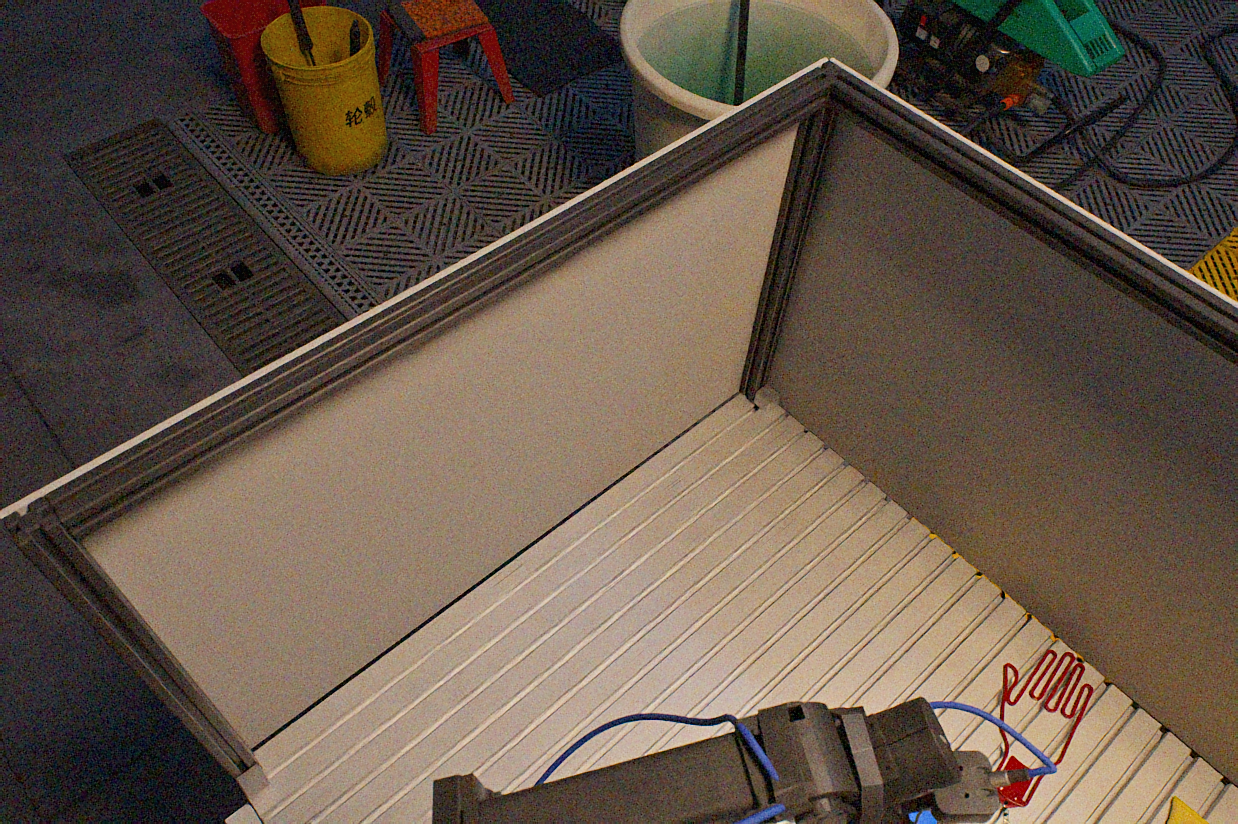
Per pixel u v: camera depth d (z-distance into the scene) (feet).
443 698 3.919
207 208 9.126
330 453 2.945
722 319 4.256
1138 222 9.490
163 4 11.098
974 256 3.452
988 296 3.497
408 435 3.164
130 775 6.050
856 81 3.419
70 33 10.688
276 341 8.194
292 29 9.076
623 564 4.308
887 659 4.094
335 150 9.218
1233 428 3.032
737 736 2.197
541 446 3.842
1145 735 3.943
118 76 10.269
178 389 7.846
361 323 2.659
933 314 3.748
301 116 8.951
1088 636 4.035
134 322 8.251
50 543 2.311
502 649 4.051
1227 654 3.522
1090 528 3.710
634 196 3.021
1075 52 9.020
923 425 4.129
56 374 7.890
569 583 4.286
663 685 3.984
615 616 4.200
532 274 2.902
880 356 4.107
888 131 3.355
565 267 3.173
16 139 9.599
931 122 3.298
